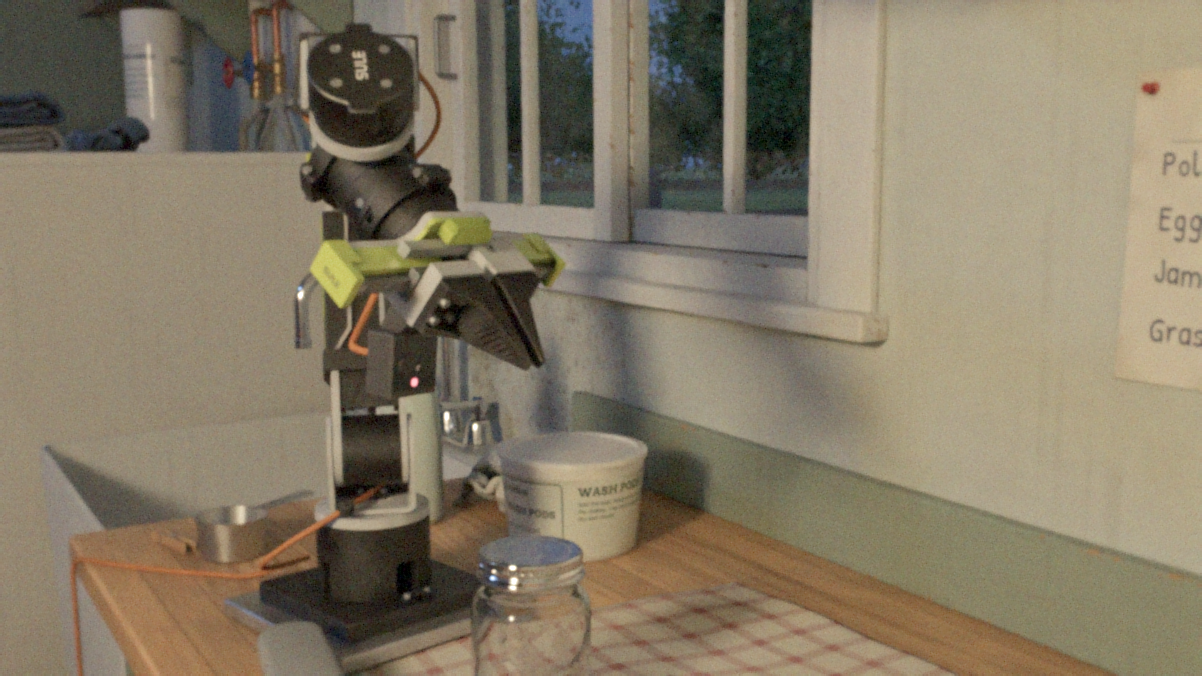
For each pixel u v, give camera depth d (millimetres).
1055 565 959
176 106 2464
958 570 1046
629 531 1212
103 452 1895
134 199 1932
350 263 680
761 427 1294
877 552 1129
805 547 1215
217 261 2010
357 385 995
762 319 1221
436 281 707
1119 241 911
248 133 2801
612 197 1603
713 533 1281
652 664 946
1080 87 927
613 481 1179
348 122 713
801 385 1233
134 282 1948
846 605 1071
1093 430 944
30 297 1873
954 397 1062
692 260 1373
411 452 984
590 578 1145
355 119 705
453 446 1798
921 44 1058
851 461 1180
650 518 1337
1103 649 928
